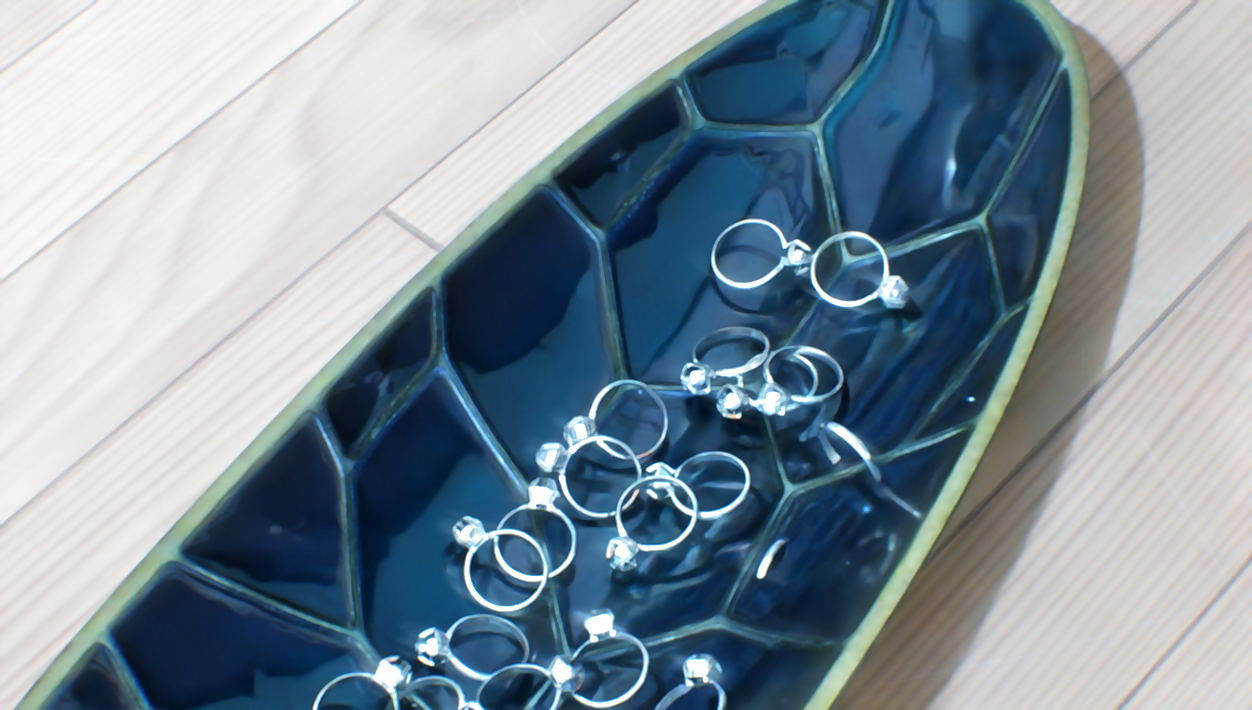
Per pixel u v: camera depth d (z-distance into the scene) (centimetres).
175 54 75.4
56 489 66.8
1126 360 68.7
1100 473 66.6
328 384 64.5
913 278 68.0
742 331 67.9
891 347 66.9
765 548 63.7
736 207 69.9
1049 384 68.3
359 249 71.1
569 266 68.4
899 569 60.0
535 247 68.2
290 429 63.7
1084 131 68.2
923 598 64.6
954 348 65.7
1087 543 65.4
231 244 71.3
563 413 66.8
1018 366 63.6
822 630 60.2
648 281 68.8
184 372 68.9
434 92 74.4
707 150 70.4
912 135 70.4
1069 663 63.5
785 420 66.4
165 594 61.0
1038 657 63.6
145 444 67.6
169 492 66.7
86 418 68.1
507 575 64.3
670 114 70.4
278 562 62.7
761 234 69.6
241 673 61.2
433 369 66.0
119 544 65.8
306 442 64.0
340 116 73.9
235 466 62.9
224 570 61.9
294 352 69.2
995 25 71.3
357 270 70.7
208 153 73.2
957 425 63.2
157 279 70.7
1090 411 67.7
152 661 60.3
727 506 64.4
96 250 71.3
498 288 67.5
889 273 67.6
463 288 67.0
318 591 62.8
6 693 63.4
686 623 62.8
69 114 74.1
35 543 65.9
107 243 71.4
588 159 69.3
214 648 61.2
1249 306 69.6
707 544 64.5
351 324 69.7
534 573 64.4
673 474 65.3
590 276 68.4
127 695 59.6
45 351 69.3
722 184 70.1
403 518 64.4
